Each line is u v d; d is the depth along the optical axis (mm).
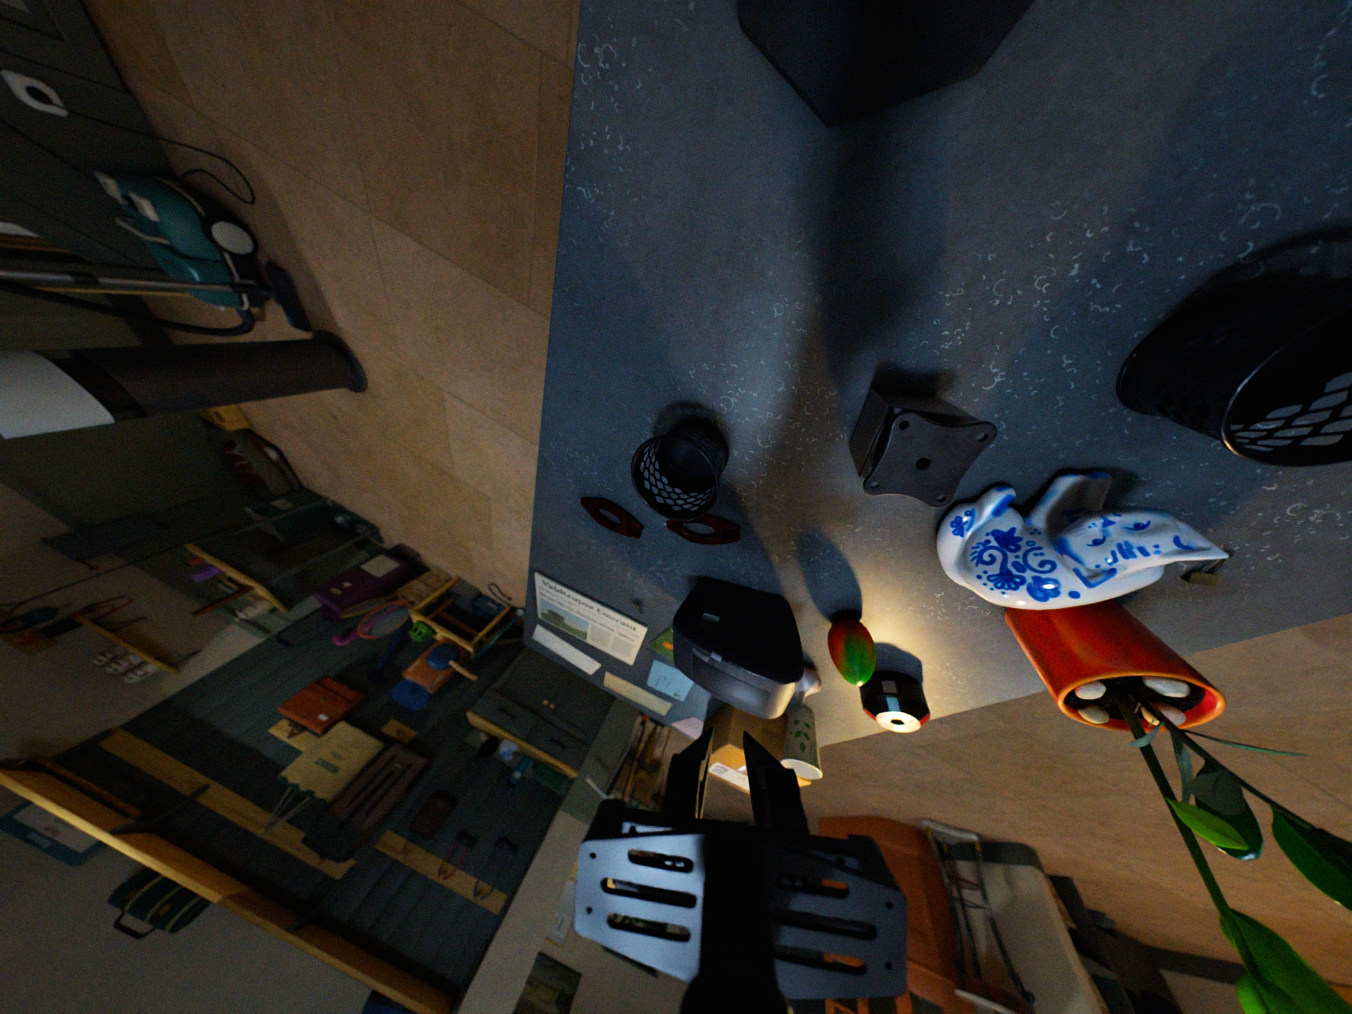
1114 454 247
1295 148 154
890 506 333
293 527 2557
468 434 1593
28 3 920
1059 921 1952
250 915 1340
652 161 236
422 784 1976
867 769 2321
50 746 1532
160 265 1325
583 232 278
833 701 584
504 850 1898
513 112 809
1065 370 229
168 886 1335
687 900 142
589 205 265
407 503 2227
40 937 1245
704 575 494
